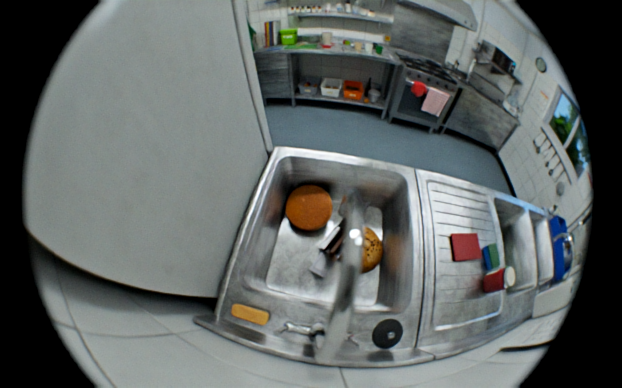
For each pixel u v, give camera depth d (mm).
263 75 1961
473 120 1649
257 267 568
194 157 298
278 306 389
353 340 268
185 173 282
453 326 305
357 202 207
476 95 1314
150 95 160
